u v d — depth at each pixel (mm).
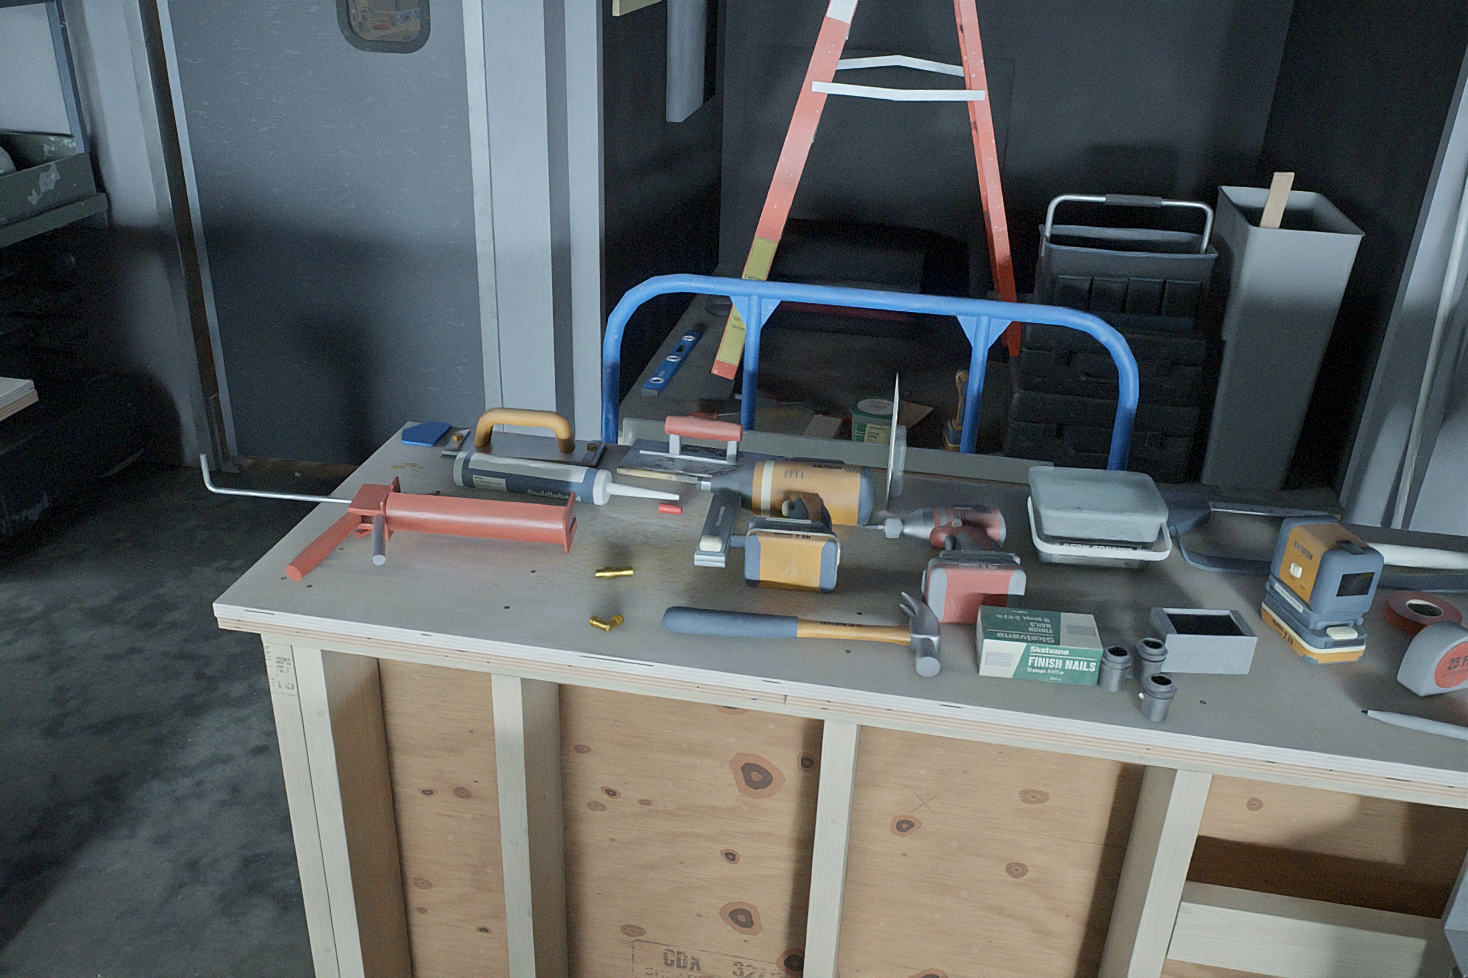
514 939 1654
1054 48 4849
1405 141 3320
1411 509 3332
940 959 1717
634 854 1737
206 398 3799
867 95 3625
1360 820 1496
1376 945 1400
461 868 1812
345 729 1596
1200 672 1384
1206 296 3716
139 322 3723
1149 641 1366
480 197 3342
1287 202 3649
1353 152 3741
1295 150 4380
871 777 1604
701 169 4868
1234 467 3538
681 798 1678
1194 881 1580
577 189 3481
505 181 3322
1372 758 1257
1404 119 3345
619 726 1644
